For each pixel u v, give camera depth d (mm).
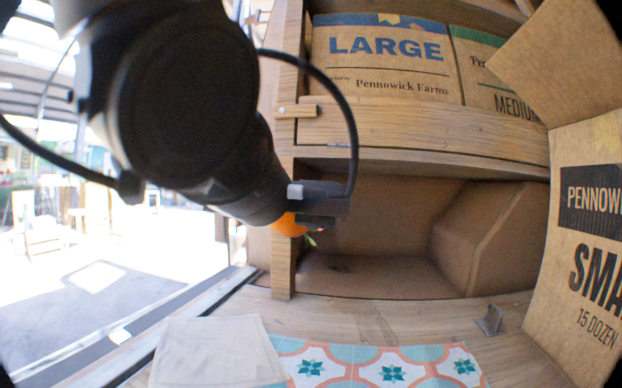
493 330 238
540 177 301
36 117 4214
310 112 363
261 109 564
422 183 708
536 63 127
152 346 209
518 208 345
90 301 828
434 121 335
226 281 499
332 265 655
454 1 300
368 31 379
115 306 897
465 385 152
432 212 706
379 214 745
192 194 99
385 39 373
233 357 229
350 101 363
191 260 1932
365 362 232
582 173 126
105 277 1186
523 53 133
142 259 1728
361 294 464
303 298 421
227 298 415
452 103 357
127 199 55
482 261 370
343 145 366
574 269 128
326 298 424
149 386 138
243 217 146
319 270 612
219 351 236
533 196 332
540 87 150
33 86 2750
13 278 448
